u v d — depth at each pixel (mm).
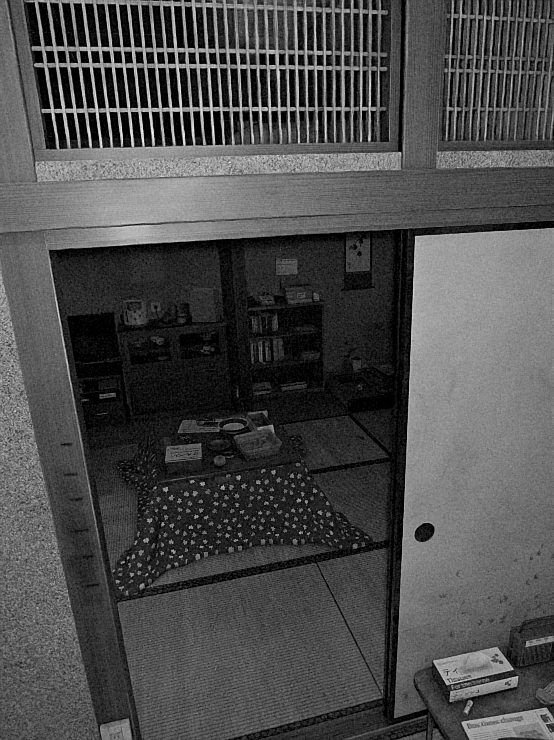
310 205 1187
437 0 1135
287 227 1204
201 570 2678
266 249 4844
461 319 1416
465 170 1252
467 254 1362
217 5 1076
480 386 1498
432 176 1237
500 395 1525
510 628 1845
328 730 1835
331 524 2833
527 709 1527
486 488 1619
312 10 1122
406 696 1817
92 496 1297
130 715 1515
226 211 1146
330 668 2080
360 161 1211
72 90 1055
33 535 1289
